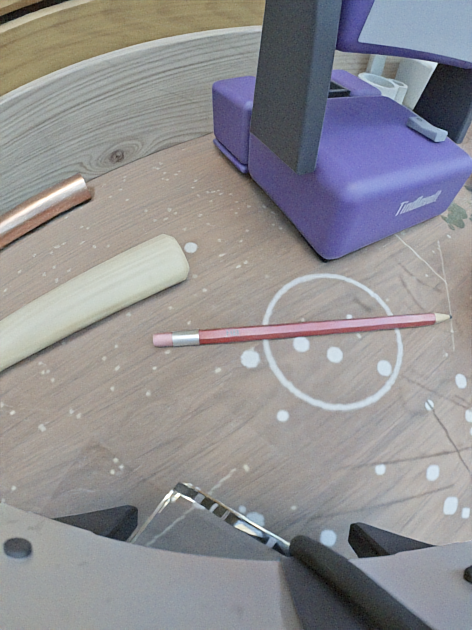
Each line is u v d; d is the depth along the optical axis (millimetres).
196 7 146
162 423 134
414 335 155
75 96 147
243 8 160
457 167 138
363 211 128
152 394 139
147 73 161
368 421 134
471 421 132
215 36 159
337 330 149
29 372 142
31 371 142
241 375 144
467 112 132
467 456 124
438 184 139
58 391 138
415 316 152
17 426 129
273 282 167
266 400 139
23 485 116
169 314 158
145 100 179
